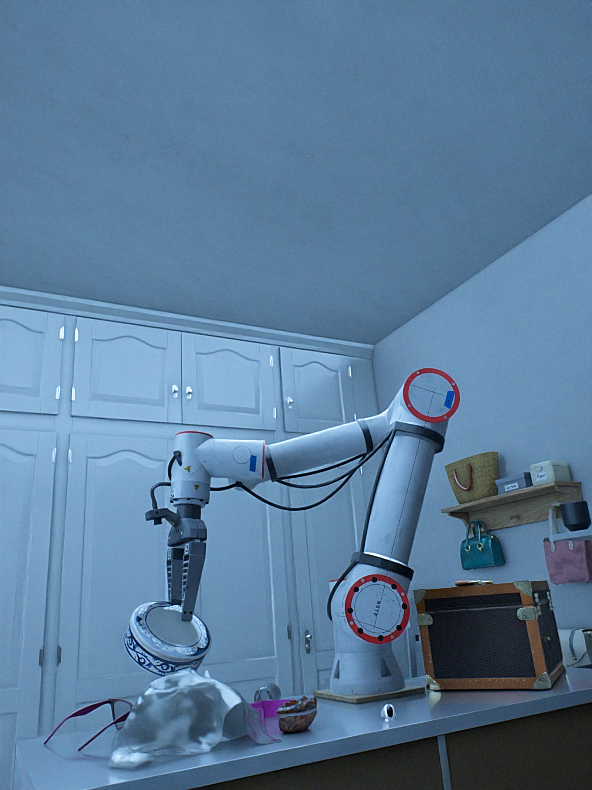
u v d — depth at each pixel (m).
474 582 1.249
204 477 1.175
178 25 1.648
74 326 2.969
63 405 2.815
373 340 3.751
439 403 1.184
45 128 1.955
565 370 2.531
